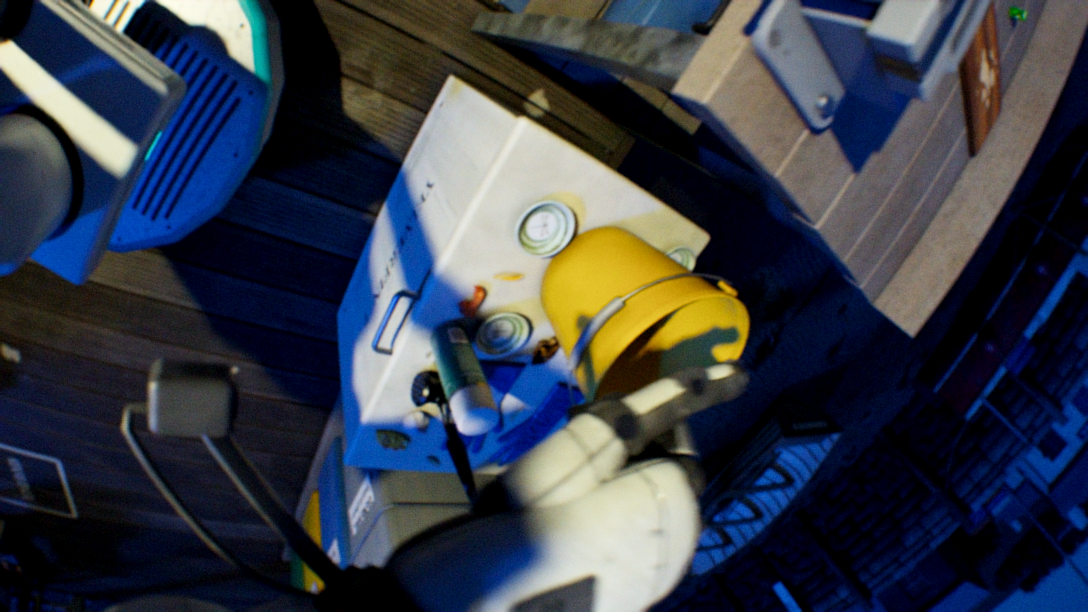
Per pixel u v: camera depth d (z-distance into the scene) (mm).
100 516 1209
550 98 1079
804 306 4303
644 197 716
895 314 585
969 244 501
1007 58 406
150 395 88
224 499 1446
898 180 440
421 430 773
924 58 155
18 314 716
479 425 593
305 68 804
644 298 542
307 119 872
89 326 857
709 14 670
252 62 564
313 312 1167
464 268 661
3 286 658
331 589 129
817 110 297
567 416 273
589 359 565
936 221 550
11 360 752
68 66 248
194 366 103
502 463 1013
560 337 665
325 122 894
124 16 415
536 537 153
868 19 195
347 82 862
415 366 737
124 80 290
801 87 278
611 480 176
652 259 612
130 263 841
